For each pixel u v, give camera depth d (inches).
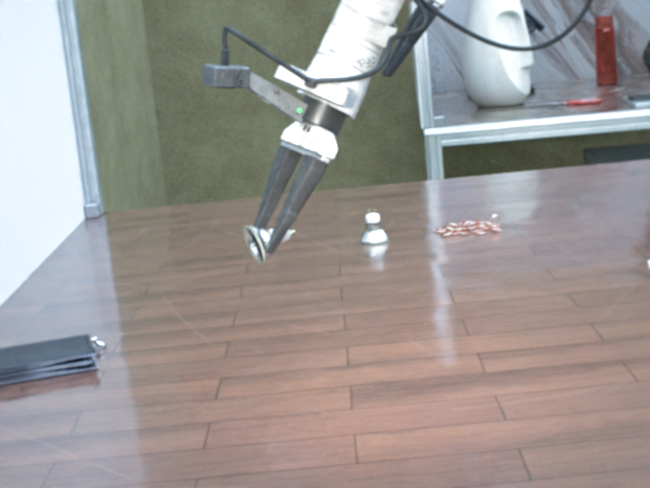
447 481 41.63
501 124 134.59
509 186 95.04
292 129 58.27
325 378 53.68
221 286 72.20
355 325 61.37
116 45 163.35
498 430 45.72
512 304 62.31
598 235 75.61
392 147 184.84
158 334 63.30
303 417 49.14
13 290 75.72
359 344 58.14
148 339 62.55
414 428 46.77
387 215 88.42
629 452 42.49
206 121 185.54
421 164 185.15
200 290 71.74
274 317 64.34
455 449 44.33
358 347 57.69
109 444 48.26
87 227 95.51
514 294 64.14
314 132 55.95
